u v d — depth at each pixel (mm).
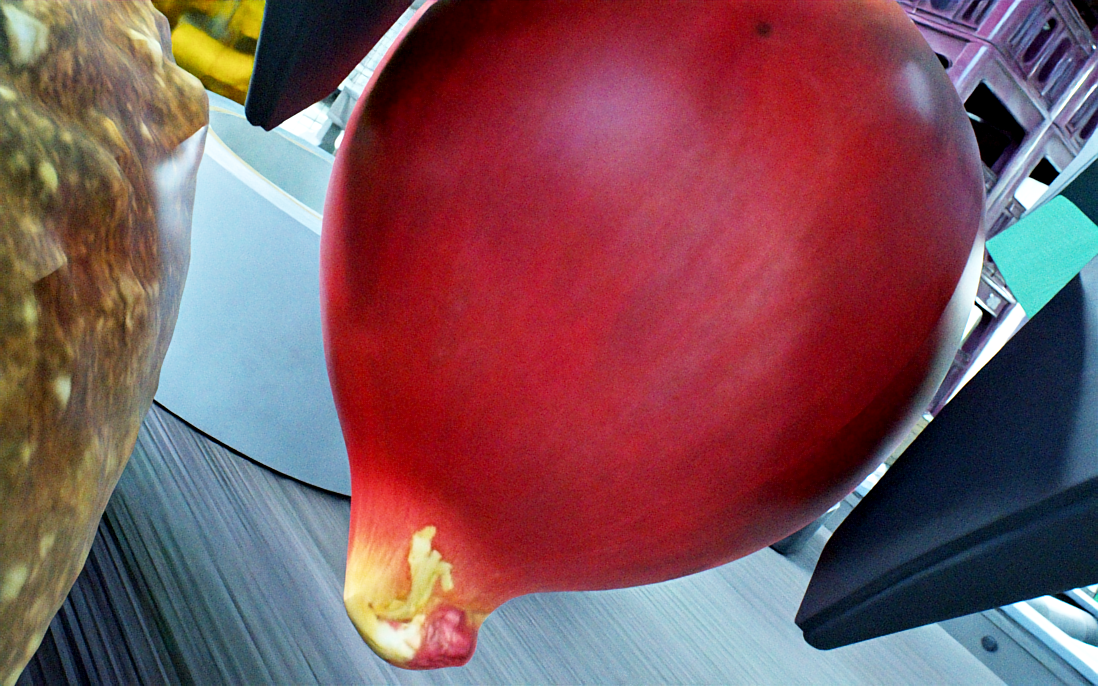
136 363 106
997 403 100
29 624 90
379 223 106
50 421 90
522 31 104
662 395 95
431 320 100
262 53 104
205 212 219
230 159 230
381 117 111
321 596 191
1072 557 82
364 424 109
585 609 258
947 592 89
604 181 95
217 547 185
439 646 102
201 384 217
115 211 104
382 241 105
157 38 134
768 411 97
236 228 217
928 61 111
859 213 97
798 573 423
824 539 516
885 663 385
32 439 88
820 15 104
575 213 95
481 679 199
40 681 136
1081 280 107
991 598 87
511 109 100
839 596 96
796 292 95
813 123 98
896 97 103
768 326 95
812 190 96
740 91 97
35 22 102
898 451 2776
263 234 216
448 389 100
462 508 103
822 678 325
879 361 99
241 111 296
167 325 118
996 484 89
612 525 100
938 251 102
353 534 109
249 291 216
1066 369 95
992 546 85
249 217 217
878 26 108
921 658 425
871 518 103
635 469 97
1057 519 81
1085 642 2403
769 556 418
